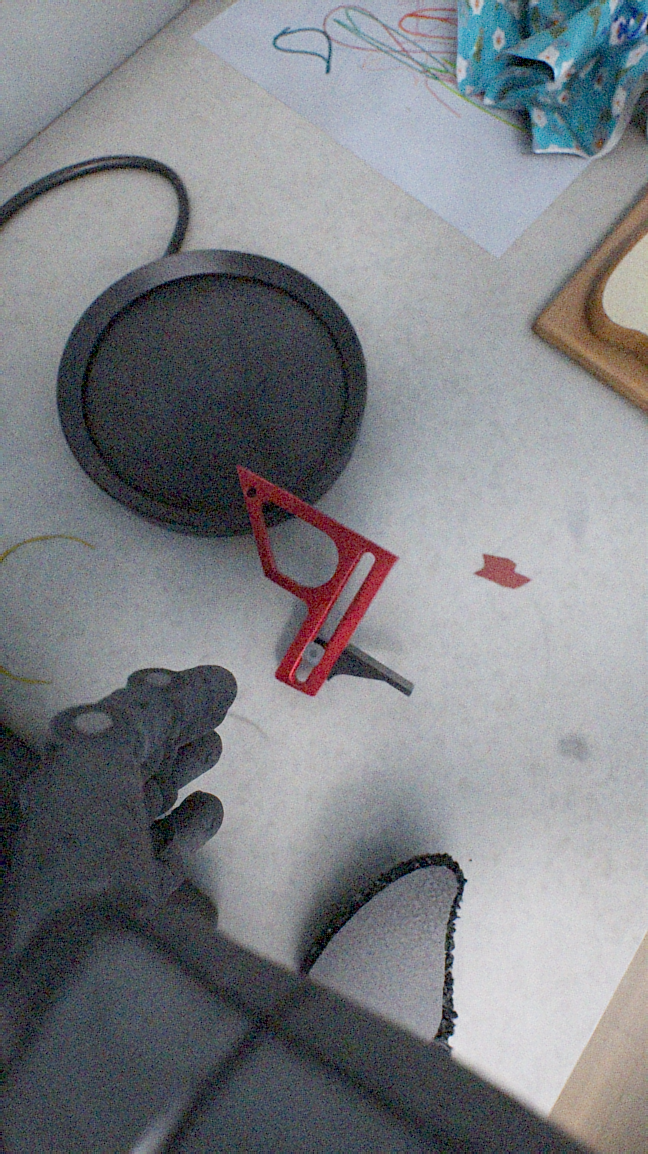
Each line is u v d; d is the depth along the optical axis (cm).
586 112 31.9
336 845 23.4
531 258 30.6
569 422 28.4
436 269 30.1
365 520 26.7
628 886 23.5
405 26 34.1
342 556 22.4
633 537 27.1
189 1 33.8
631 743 24.9
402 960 21.1
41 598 25.2
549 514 27.2
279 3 34.1
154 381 26.1
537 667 25.4
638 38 28.7
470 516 27.0
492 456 27.7
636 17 28.8
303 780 23.9
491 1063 21.8
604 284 27.4
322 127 32.0
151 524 26.2
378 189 31.2
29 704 24.1
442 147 32.0
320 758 24.1
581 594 26.3
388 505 26.9
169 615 25.2
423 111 32.6
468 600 26.0
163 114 31.7
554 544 26.8
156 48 32.8
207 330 26.8
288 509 23.1
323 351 26.9
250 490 24.1
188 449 25.4
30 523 25.9
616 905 23.3
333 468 24.8
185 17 33.5
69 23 28.9
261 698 24.6
